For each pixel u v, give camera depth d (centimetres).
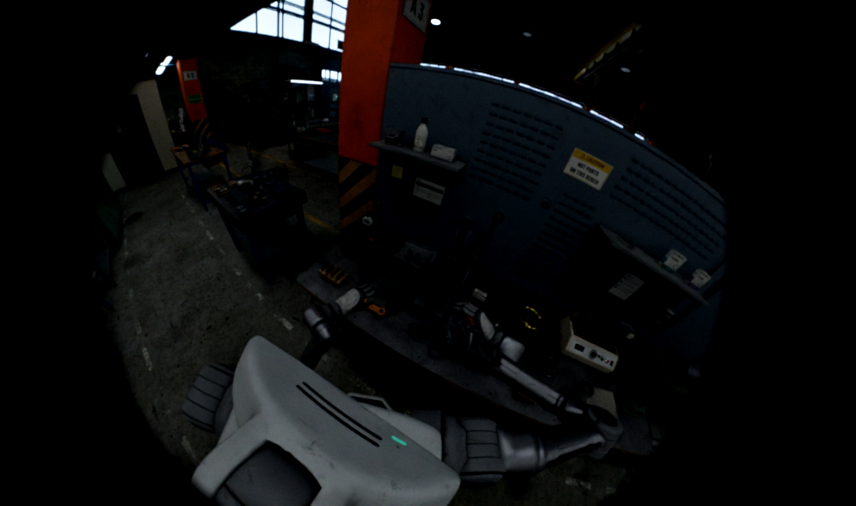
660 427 48.9
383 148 89.7
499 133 76.7
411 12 73.0
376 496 6.2
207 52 334.0
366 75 93.8
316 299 95.6
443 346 80.6
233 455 5.1
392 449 9.6
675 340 67.1
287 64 646.9
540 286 105.4
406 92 84.9
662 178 47.6
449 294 94.9
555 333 92.7
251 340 13.0
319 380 13.4
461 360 74.4
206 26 129.4
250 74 546.4
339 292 92.6
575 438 23.8
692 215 44.4
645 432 45.9
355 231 173.8
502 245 105.4
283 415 8.0
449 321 91.2
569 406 34.3
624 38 331.3
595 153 60.0
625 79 777.1
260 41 496.0
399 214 130.1
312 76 796.0
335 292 92.1
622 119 927.6
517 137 73.8
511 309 102.5
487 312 98.7
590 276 85.8
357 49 86.2
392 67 80.1
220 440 13.5
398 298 94.9
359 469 7.0
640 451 39.9
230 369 24.2
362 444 9.0
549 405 38.5
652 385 65.7
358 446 8.7
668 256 52.4
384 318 86.7
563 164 69.5
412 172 109.0
